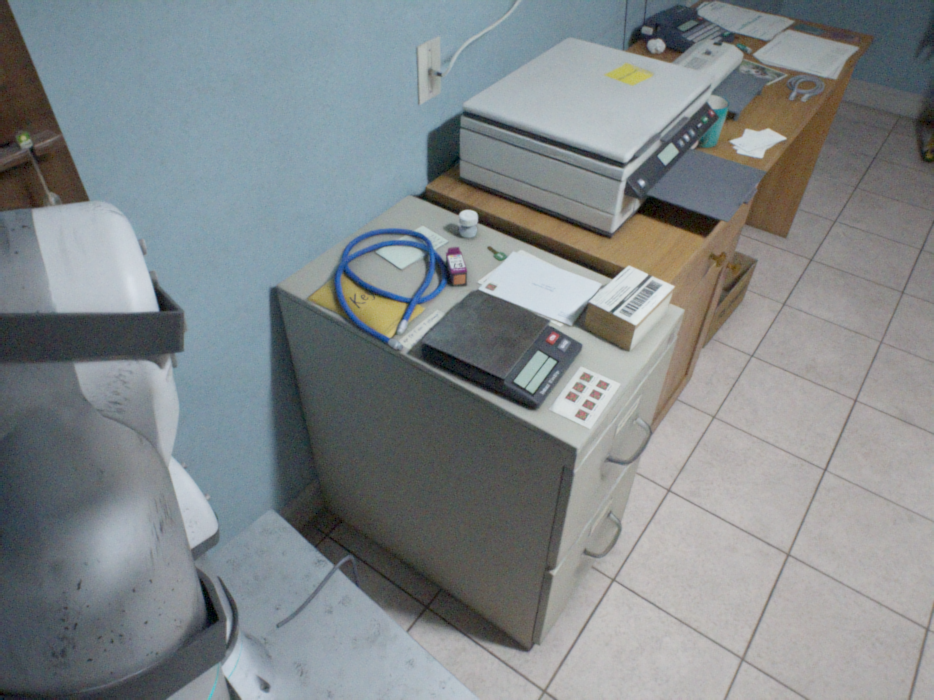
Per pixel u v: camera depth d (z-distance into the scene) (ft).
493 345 3.656
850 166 10.014
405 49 4.361
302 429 5.197
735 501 5.944
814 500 5.960
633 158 4.204
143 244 1.006
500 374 3.507
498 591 4.760
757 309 7.739
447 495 4.414
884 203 9.325
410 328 3.942
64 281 0.869
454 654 4.993
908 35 10.601
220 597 2.415
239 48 3.381
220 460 4.571
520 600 4.638
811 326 7.549
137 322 0.897
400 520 5.065
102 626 0.958
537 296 4.129
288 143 3.896
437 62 4.644
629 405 3.891
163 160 3.299
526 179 4.575
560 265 4.376
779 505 5.921
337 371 4.354
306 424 5.101
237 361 4.304
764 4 10.496
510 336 3.707
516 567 4.408
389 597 5.293
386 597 5.293
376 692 2.917
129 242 0.929
